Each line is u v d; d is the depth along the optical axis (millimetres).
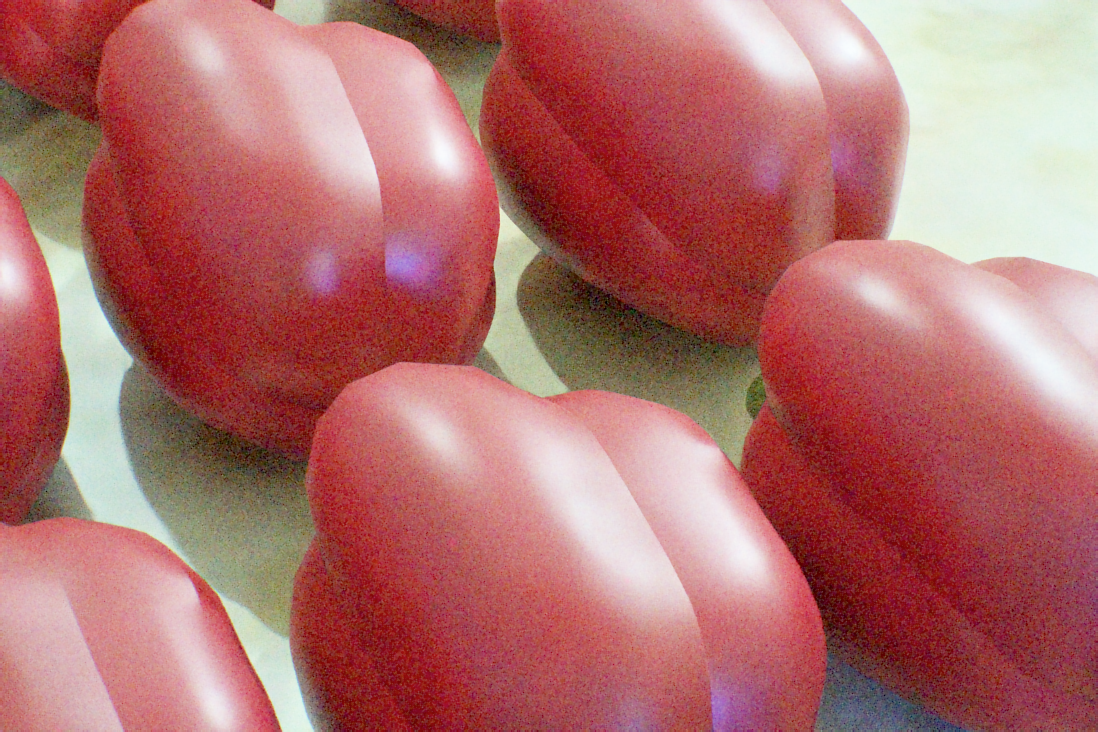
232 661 364
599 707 357
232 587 457
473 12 573
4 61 542
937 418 396
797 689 373
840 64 486
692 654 365
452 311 458
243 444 488
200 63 461
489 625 362
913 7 619
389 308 453
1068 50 605
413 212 453
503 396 390
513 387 397
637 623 363
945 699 400
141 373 505
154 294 459
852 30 496
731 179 471
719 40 478
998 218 550
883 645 405
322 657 389
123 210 470
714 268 479
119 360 508
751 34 482
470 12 573
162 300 457
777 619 373
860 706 437
